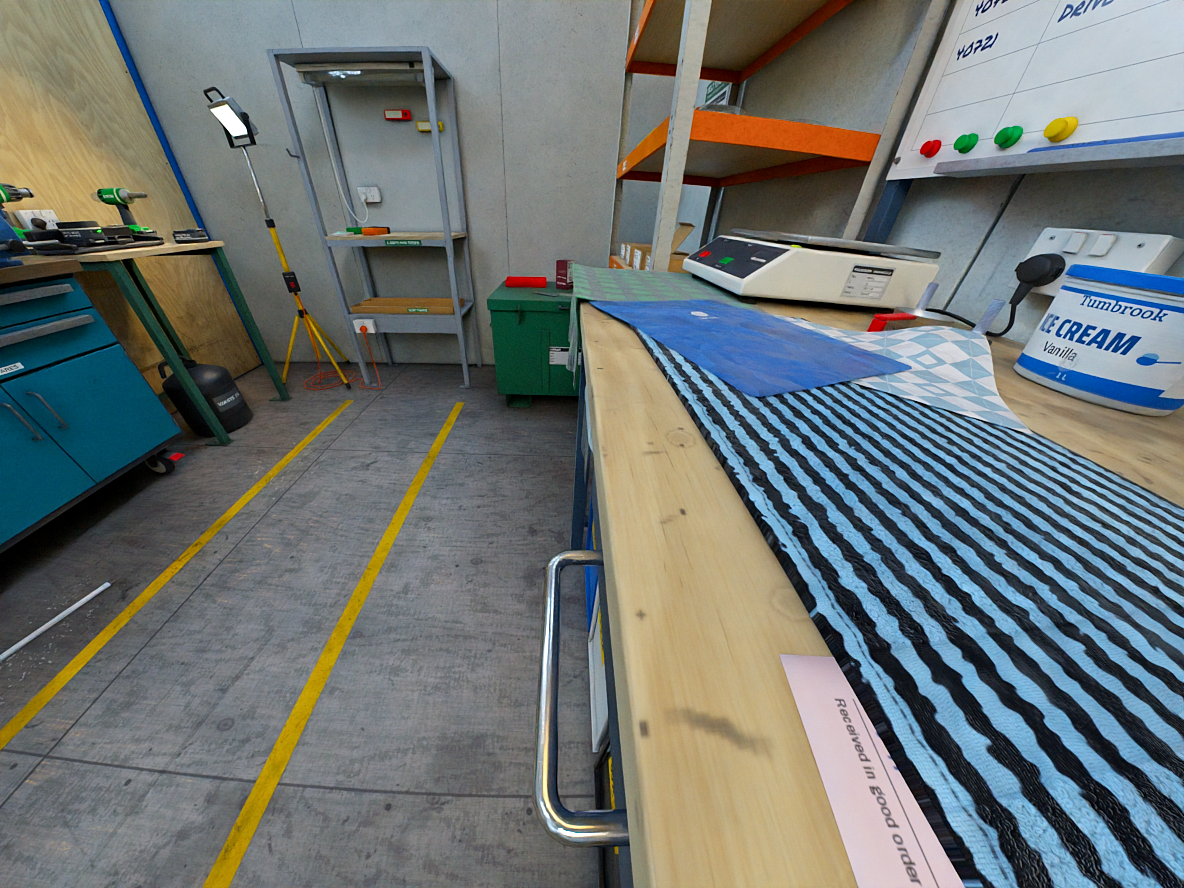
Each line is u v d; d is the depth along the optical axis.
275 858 0.545
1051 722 0.067
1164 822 0.052
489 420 1.875
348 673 0.820
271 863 0.539
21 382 0.870
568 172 1.821
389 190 1.825
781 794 0.062
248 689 0.767
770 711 0.075
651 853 0.056
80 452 1.013
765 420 0.181
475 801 0.639
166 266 1.707
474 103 1.631
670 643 0.088
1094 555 0.108
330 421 1.800
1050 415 0.218
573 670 0.864
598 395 0.206
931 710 0.071
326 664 0.832
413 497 1.361
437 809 0.625
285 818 0.591
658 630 0.091
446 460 1.570
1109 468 0.164
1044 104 0.346
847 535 0.115
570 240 2.028
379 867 0.551
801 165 0.820
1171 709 0.068
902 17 0.558
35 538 1.057
